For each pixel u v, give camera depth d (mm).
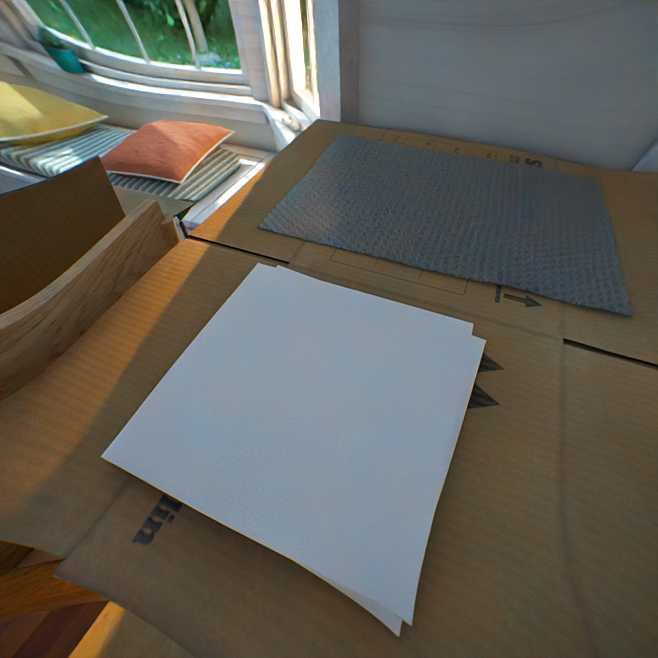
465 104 636
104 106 1686
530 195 517
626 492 255
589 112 569
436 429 272
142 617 218
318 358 314
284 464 254
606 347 338
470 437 283
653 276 402
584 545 235
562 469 265
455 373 304
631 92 542
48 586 521
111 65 1574
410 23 581
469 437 283
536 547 232
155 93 1476
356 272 414
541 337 348
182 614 216
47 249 436
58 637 868
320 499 238
